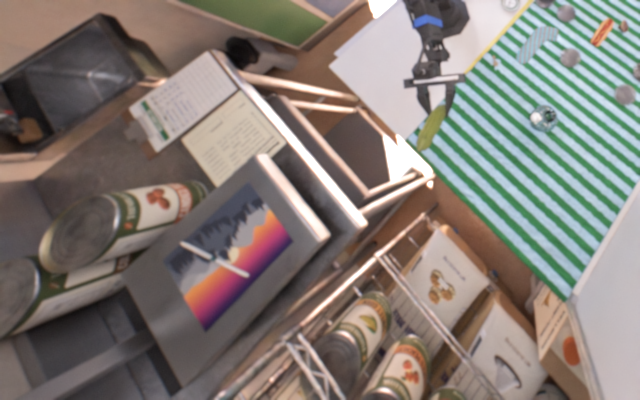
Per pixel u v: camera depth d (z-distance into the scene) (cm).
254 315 60.0
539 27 103.4
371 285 130.2
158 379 61.2
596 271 75.3
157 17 130.3
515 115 92.2
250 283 60.8
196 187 73.2
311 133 99.7
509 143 88.9
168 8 131.4
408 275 101.8
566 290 75.1
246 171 68.9
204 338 57.4
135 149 78.3
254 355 80.9
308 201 74.0
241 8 131.7
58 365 56.0
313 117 168.2
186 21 140.3
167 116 81.2
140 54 94.8
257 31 145.4
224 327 58.1
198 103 82.6
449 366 100.2
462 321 118.4
